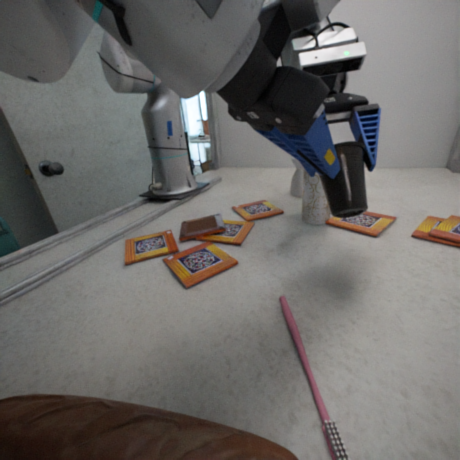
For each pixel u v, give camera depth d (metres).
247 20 0.161
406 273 0.408
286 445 0.220
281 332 0.323
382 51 0.864
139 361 0.304
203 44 0.160
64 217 1.148
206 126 3.906
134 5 0.146
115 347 0.326
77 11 0.196
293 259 0.470
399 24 0.827
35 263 0.547
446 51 0.809
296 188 0.774
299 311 0.352
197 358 0.300
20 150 0.990
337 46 0.405
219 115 1.200
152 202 0.864
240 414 0.243
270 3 0.210
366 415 0.236
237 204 0.770
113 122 1.331
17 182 1.215
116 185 1.383
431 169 0.911
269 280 0.420
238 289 0.406
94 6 0.153
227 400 0.255
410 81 0.864
